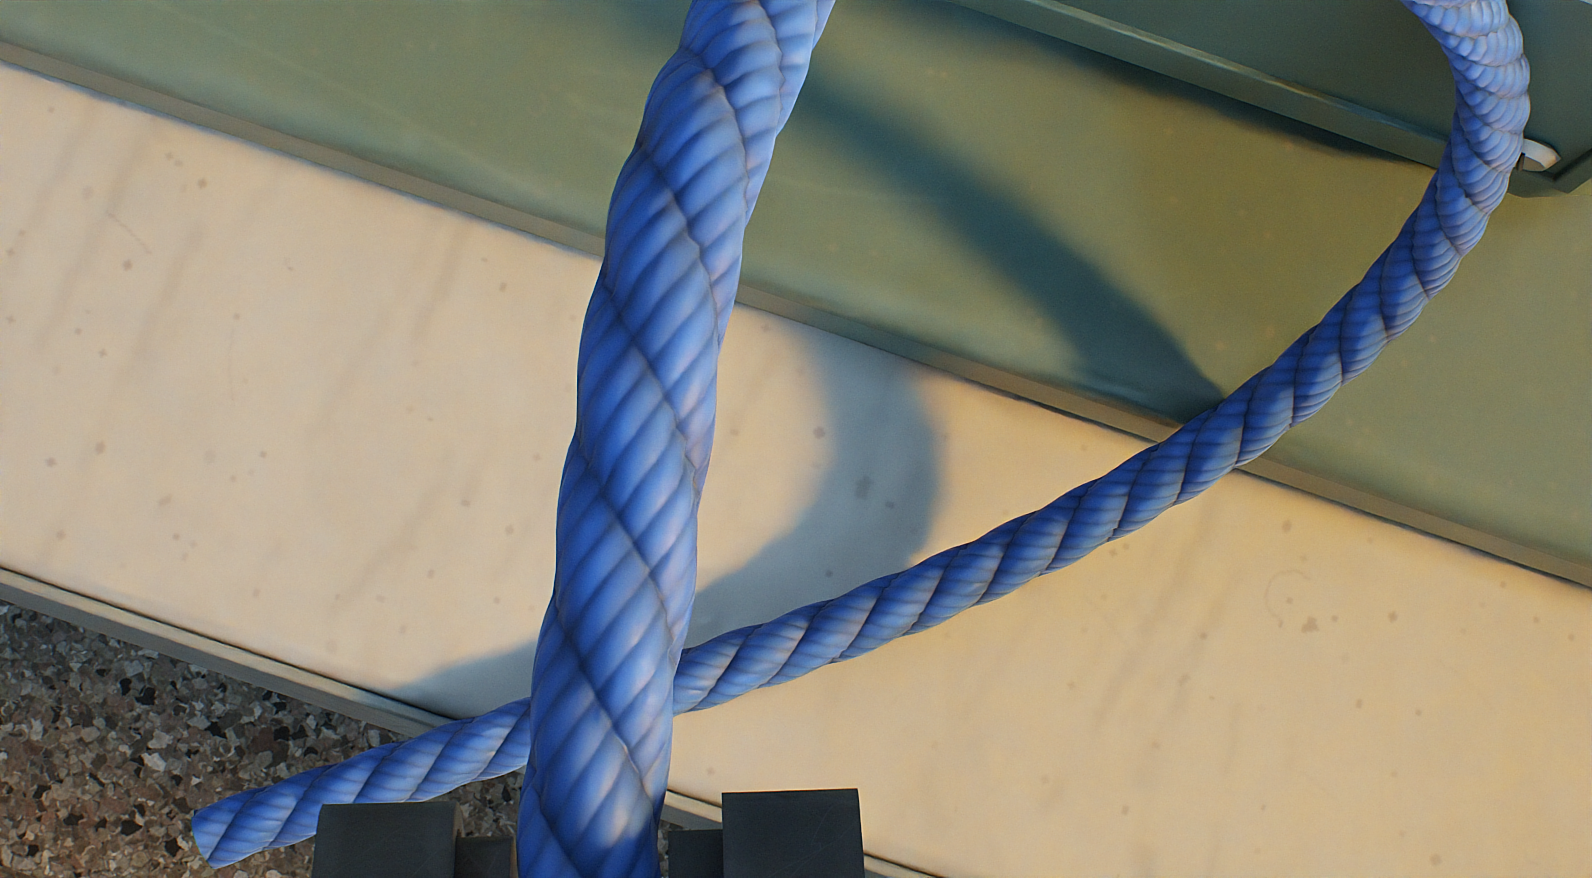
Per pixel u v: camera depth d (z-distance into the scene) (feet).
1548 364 1.045
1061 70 1.043
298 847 3.963
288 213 1.067
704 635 1.062
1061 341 1.034
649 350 0.472
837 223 1.033
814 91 1.037
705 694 1.045
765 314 1.075
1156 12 0.966
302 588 1.055
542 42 1.032
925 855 1.061
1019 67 1.042
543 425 1.066
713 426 0.477
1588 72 0.899
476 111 1.028
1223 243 1.041
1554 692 1.081
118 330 1.059
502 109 1.029
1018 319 1.034
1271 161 1.045
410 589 1.057
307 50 1.026
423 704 1.057
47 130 1.064
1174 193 1.042
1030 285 1.035
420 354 1.065
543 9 1.033
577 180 1.028
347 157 1.038
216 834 1.046
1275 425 1.014
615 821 0.461
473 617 1.058
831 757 1.061
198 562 1.053
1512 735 1.078
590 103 1.031
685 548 0.469
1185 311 1.038
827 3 0.522
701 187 0.481
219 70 1.024
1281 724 1.073
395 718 1.070
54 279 1.059
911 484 1.072
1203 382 1.036
